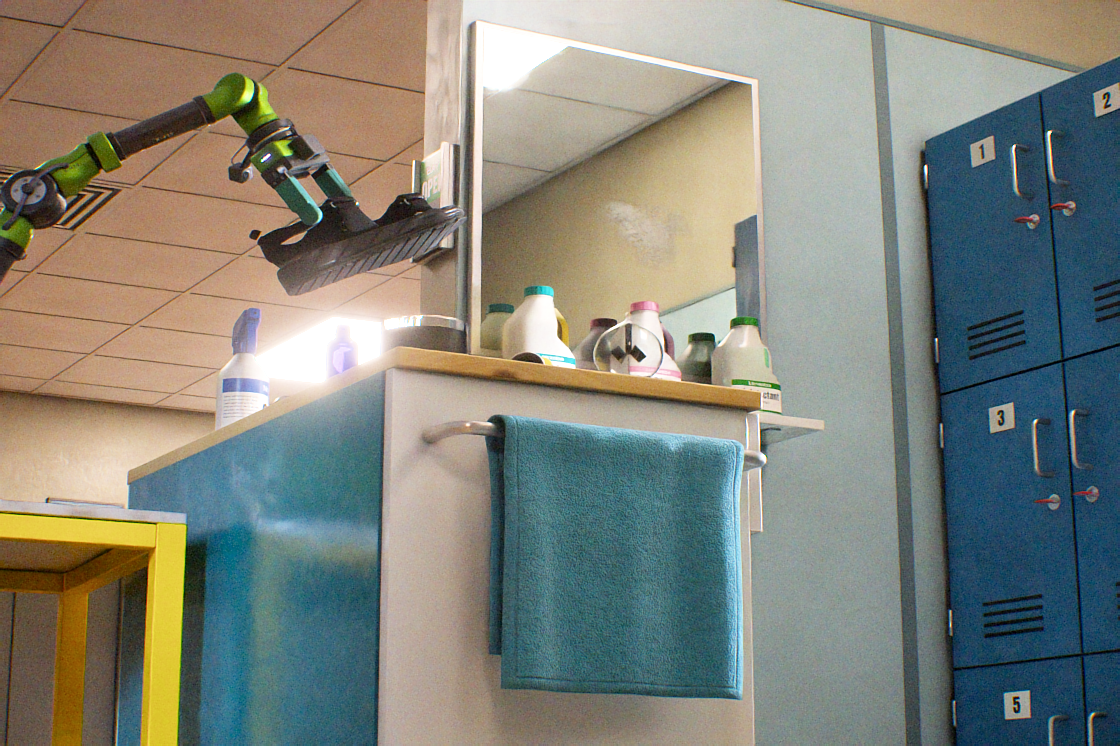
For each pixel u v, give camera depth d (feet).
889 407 11.313
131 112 19.433
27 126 19.795
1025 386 10.844
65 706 8.976
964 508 11.123
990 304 11.195
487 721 6.461
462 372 6.725
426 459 6.608
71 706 8.987
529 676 6.260
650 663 6.507
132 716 8.371
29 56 17.979
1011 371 10.960
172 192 21.847
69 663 9.039
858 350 11.312
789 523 10.764
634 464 6.659
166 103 19.198
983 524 10.965
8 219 8.498
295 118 19.628
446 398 6.704
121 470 32.305
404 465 6.563
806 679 10.552
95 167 8.646
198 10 16.998
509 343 9.889
